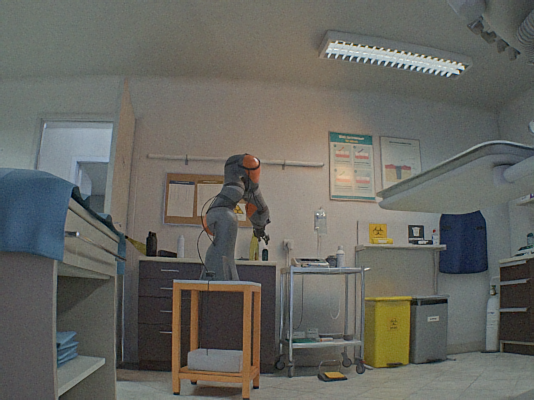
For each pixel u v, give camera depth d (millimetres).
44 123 3809
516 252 4059
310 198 3966
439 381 2650
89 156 5160
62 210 687
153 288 3242
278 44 3442
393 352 3450
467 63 3350
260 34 3300
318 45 3436
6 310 657
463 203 1022
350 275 3878
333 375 2974
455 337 3897
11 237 653
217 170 3901
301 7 2932
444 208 1085
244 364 2392
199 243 3756
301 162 3953
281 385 2824
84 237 772
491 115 4447
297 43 3419
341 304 3816
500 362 3062
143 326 3174
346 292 3699
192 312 2851
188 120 3956
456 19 2880
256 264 3366
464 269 4002
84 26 3067
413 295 3921
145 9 2925
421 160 4201
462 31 3024
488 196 943
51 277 682
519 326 3315
